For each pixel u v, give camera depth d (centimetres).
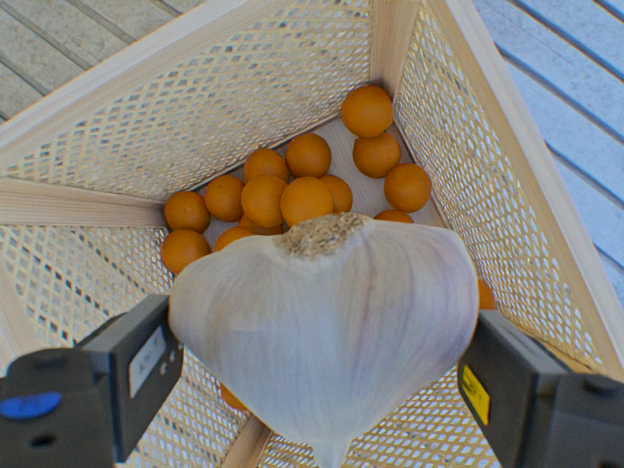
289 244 9.8
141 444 30.4
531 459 7.5
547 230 21.9
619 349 20.2
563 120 48.5
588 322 22.0
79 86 22.5
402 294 8.2
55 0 54.2
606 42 47.7
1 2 56.3
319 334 8.5
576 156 48.5
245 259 9.6
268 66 30.5
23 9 54.7
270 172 46.2
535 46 48.6
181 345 11.1
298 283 9.0
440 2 21.2
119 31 54.6
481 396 9.5
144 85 25.3
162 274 45.7
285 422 8.5
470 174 31.6
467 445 29.2
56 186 32.0
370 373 8.5
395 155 45.5
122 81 23.1
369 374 8.5
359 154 46.0
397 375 8.7
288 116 42.7
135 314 9.3
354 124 42.8
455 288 8.5
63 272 31.0
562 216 20.3
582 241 20.2
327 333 8.5
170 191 50.9
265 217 43.3
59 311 28.8
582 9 47.9
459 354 9.1
